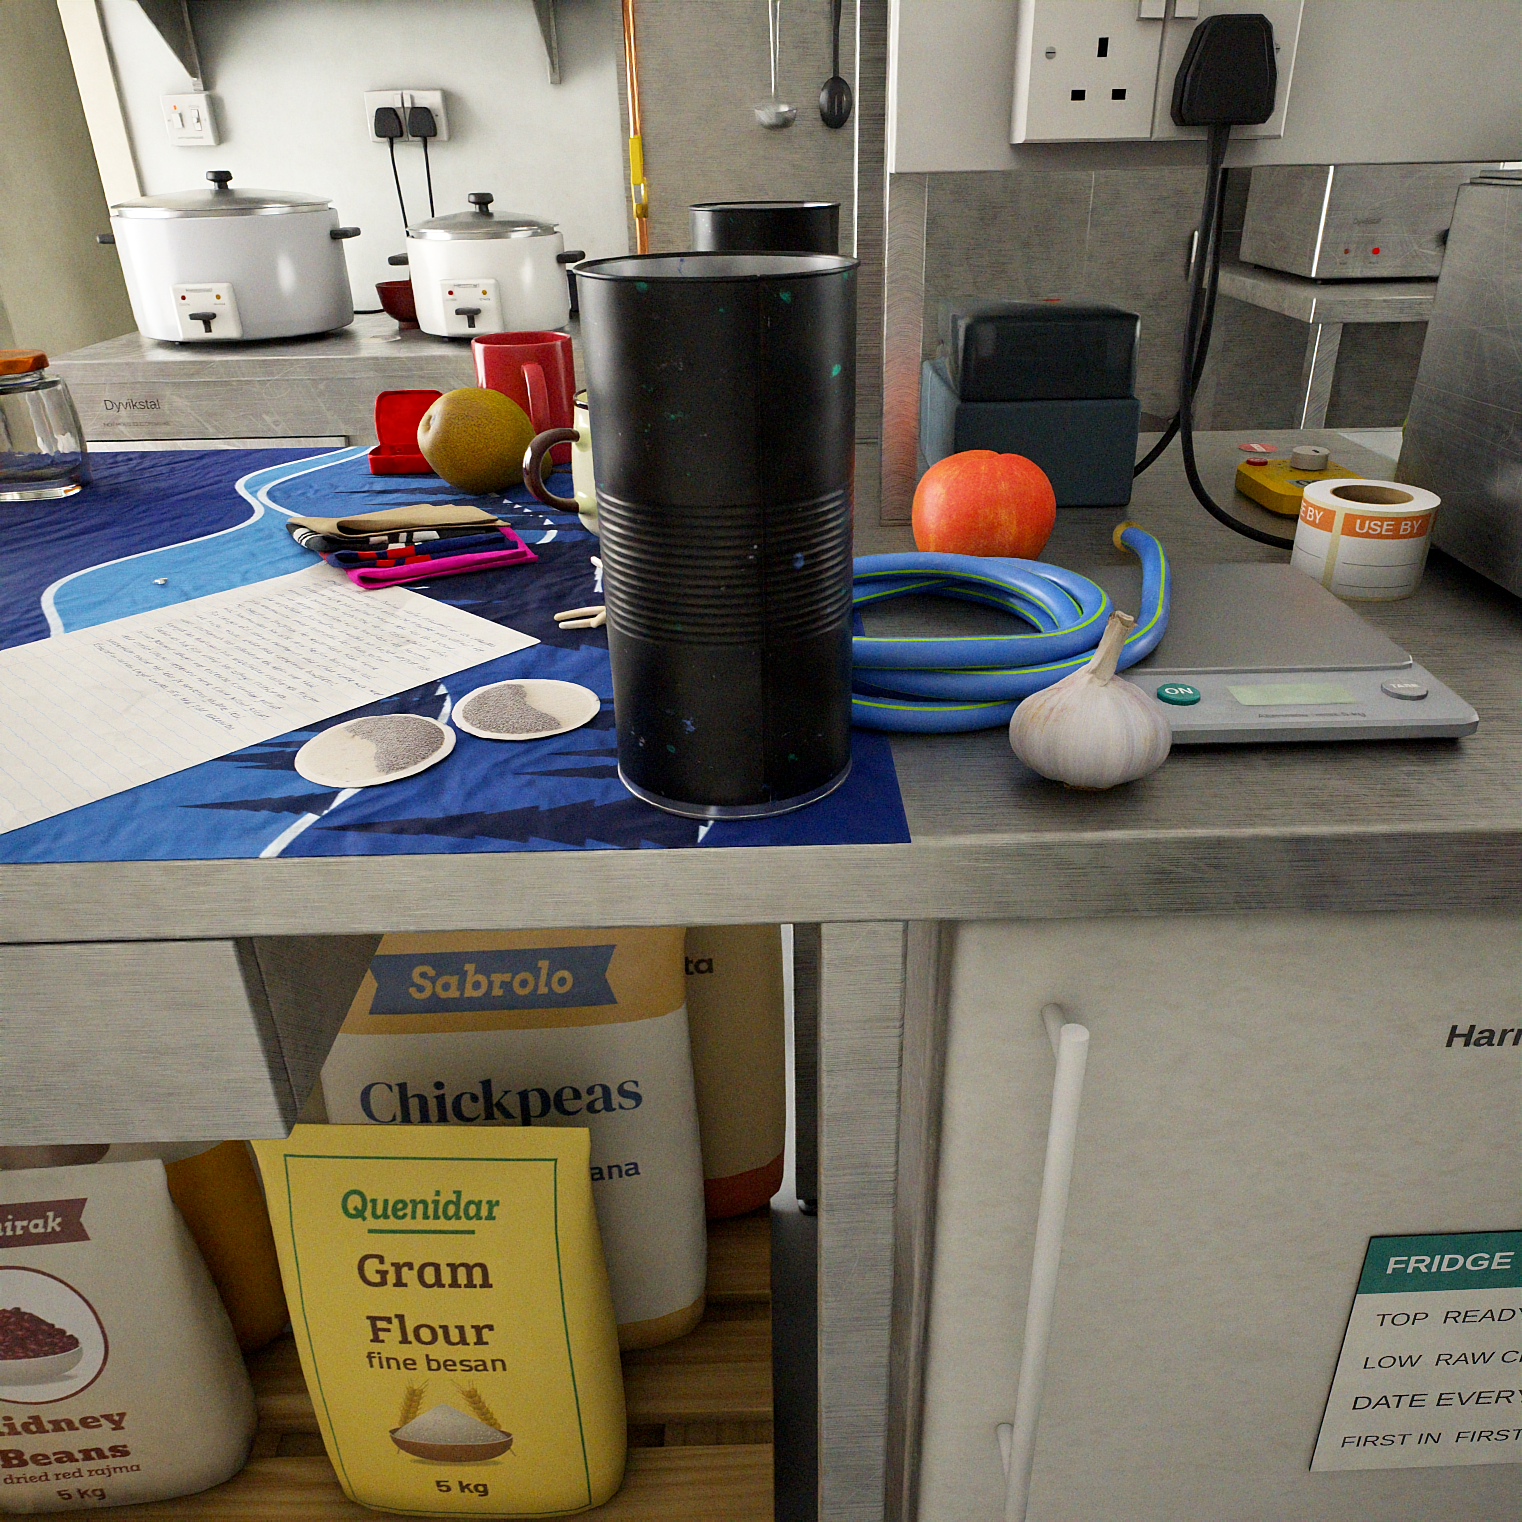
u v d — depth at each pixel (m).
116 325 4.178
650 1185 1.044
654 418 0.407
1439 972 0.540
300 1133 0.870
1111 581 0.673
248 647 0.647
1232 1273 0.629
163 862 0.462
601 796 0.495
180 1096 0.522
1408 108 0.693
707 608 0.434
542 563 0.770
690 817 0.476
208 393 1.984
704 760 0.463
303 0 2.250
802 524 0.429
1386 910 0.530
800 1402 1.234
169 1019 0.502
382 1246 0.879
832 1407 0.667
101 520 0.877
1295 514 0.830
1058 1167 0.532
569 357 0.983
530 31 2.279
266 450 1.071
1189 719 0.520
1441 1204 0.608
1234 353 2.573
